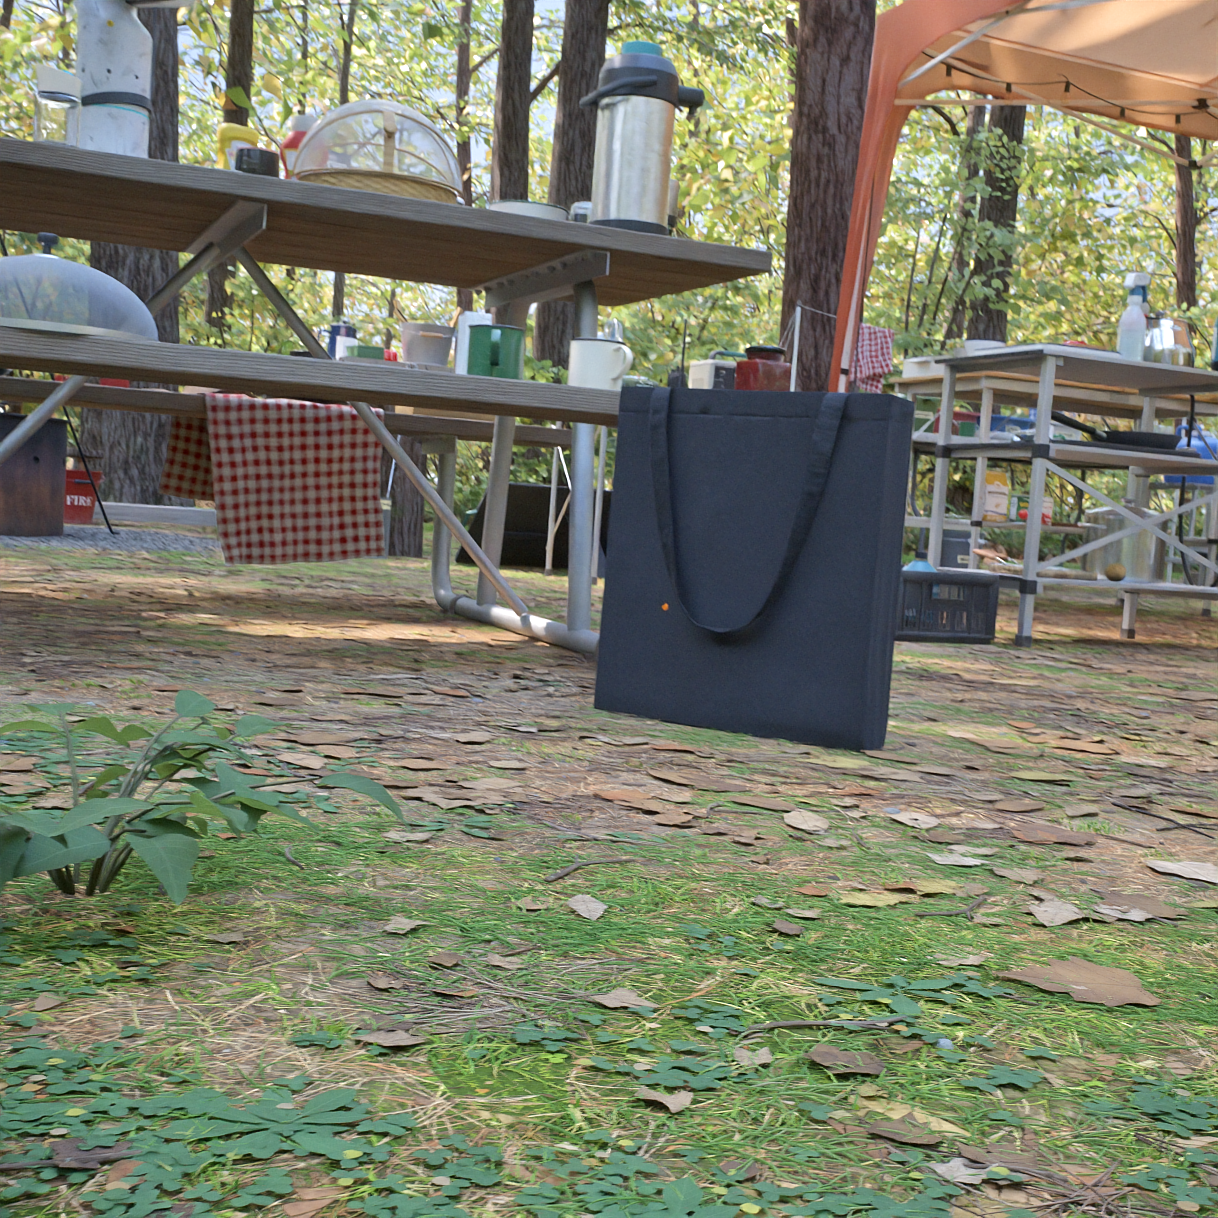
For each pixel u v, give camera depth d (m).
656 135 2.720
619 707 2.014
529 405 2.231
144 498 9.108
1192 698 2.756
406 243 2.782
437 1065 0.722
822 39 10.805
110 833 0.972
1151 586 3.938
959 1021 0.847
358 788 0.966
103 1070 0.695
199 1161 0.606
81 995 0.785
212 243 2.766
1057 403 6.493
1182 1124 0.717
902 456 1.850
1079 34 5.746
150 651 2.321
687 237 41.556
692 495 1.954
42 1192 0.568
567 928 0.975
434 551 3.621
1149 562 4.076
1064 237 37.499
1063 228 37.337
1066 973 0.952
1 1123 0.625
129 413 9.035
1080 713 2.387
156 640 2.480
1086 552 4.155
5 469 5.545
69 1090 0.667
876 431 1.816
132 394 3.202
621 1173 0.620
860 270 5.711
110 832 0.972
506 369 2.266
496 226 2.602
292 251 2.978
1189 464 4.052
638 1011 0.821
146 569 4.270
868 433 1.820
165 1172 0.593
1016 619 4.954
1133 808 1.564
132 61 2.626
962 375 5.758
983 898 1.129
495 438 3.243
